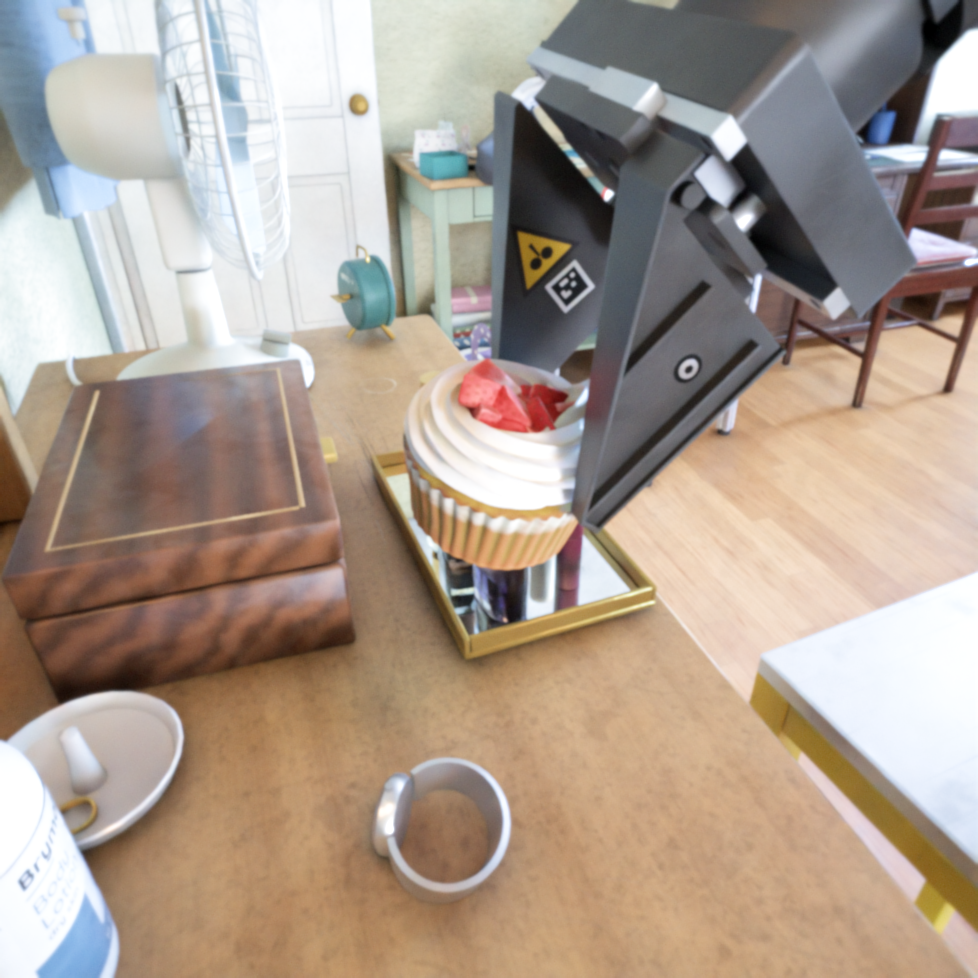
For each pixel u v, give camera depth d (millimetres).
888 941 337
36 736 423
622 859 370
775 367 2891
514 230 233
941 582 1807
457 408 223
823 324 2987
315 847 377
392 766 416
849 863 368
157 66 664
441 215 2214
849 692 454
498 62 2582
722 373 200
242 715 448
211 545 428
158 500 464
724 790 402
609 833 381
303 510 453
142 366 816
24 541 429
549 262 243
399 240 2715
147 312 2476
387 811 354
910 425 2480
